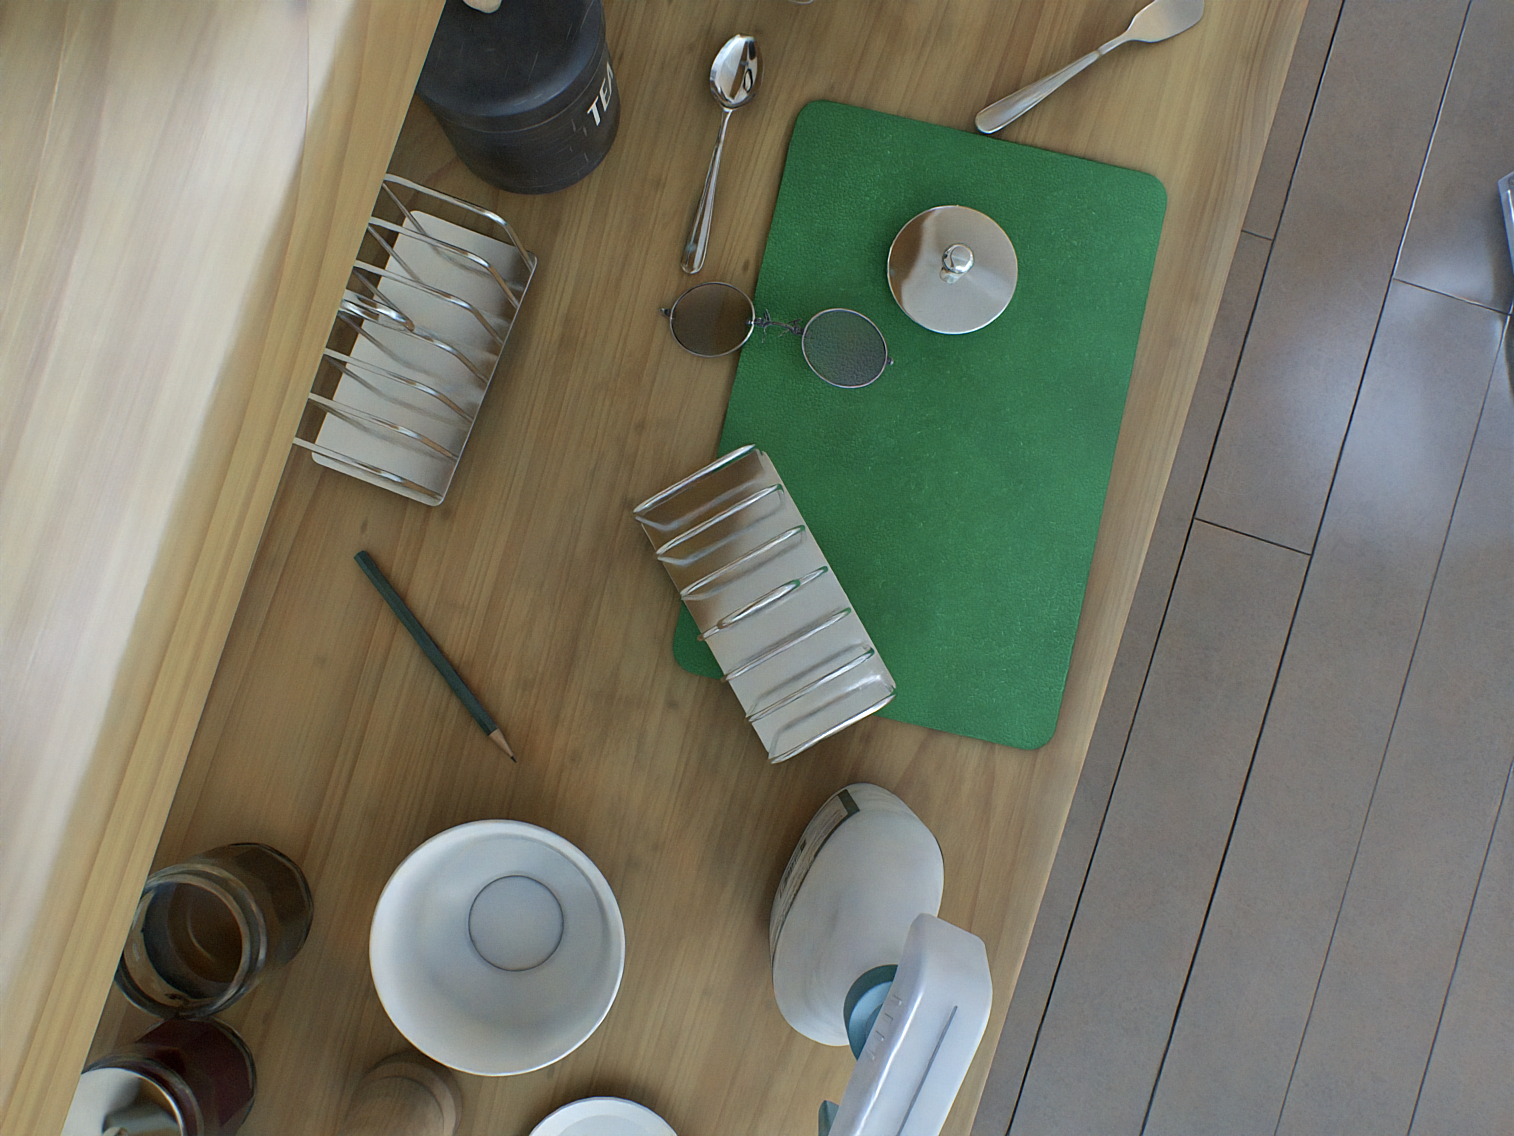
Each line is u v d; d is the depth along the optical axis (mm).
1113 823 1428
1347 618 1442
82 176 145
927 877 445
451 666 577
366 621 582
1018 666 577
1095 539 580
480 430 587
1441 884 1424
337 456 510
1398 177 1472
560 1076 570
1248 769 1439
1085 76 597
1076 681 580
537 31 490
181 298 145
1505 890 1424
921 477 582
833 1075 570
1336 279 1465
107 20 146
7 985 140
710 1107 569
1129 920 1422
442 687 580
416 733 579
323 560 584
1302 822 1428
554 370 589
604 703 580
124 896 156
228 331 144
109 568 143
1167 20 596
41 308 144
